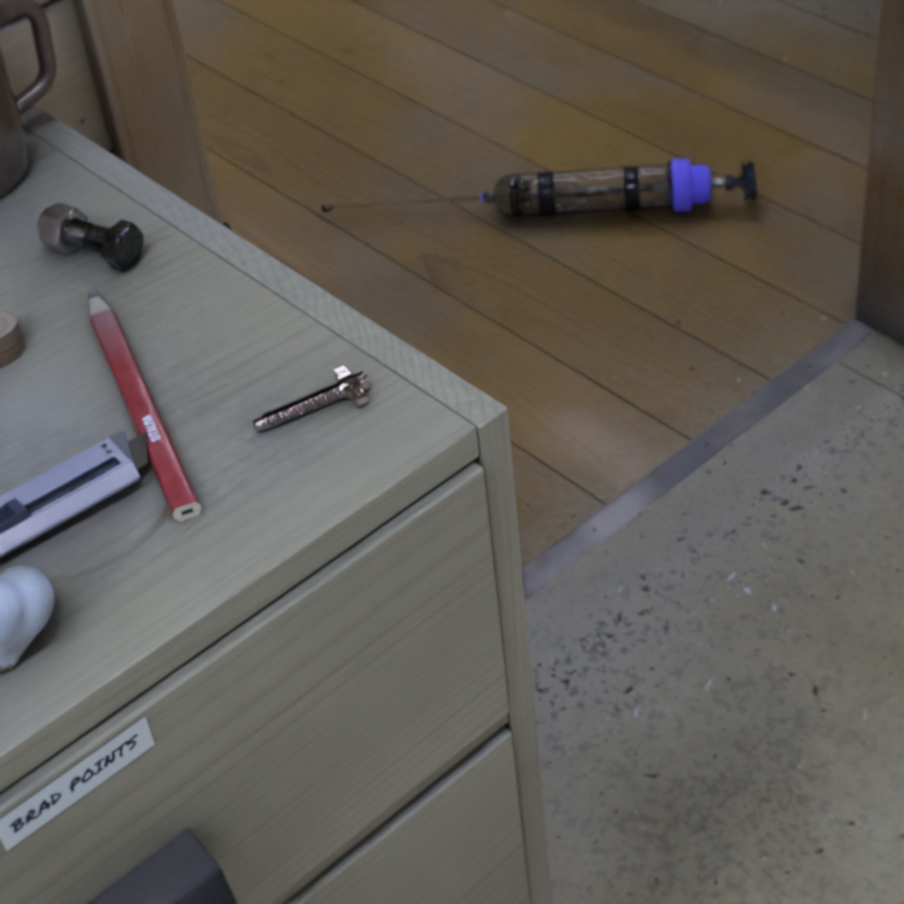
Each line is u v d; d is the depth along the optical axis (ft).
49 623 2.270
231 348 2.659
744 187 7.667
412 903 2.965
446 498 2.480
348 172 8.303
